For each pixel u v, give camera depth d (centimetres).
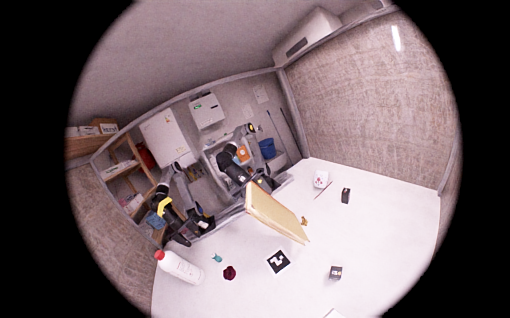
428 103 15.3
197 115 117.0
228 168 39.7
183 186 55.6
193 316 14.5
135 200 57.8
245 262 37.1
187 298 21.8
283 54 100.7
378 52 23.1
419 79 14.9
